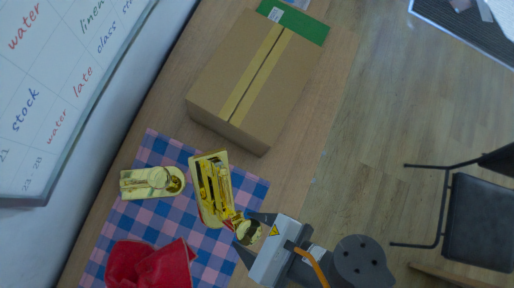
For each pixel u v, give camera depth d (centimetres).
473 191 126.6
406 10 198.2
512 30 208.1
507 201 127.8
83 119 48.7
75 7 35.7
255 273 35.7
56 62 36.9
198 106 59.5
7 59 28.7
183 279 65.8
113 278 62.5
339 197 165.6
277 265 36.0
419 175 173.6
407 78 186.3
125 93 64.4
